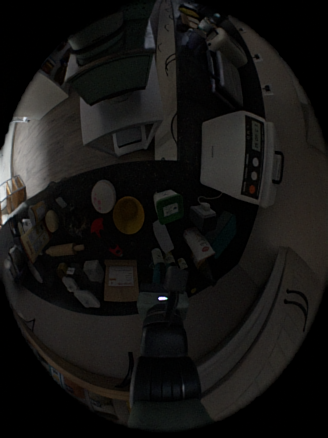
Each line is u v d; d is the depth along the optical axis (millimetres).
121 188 364
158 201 320
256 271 449
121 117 286
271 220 351
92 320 295
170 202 336
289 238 208
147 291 150
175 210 353
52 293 254
